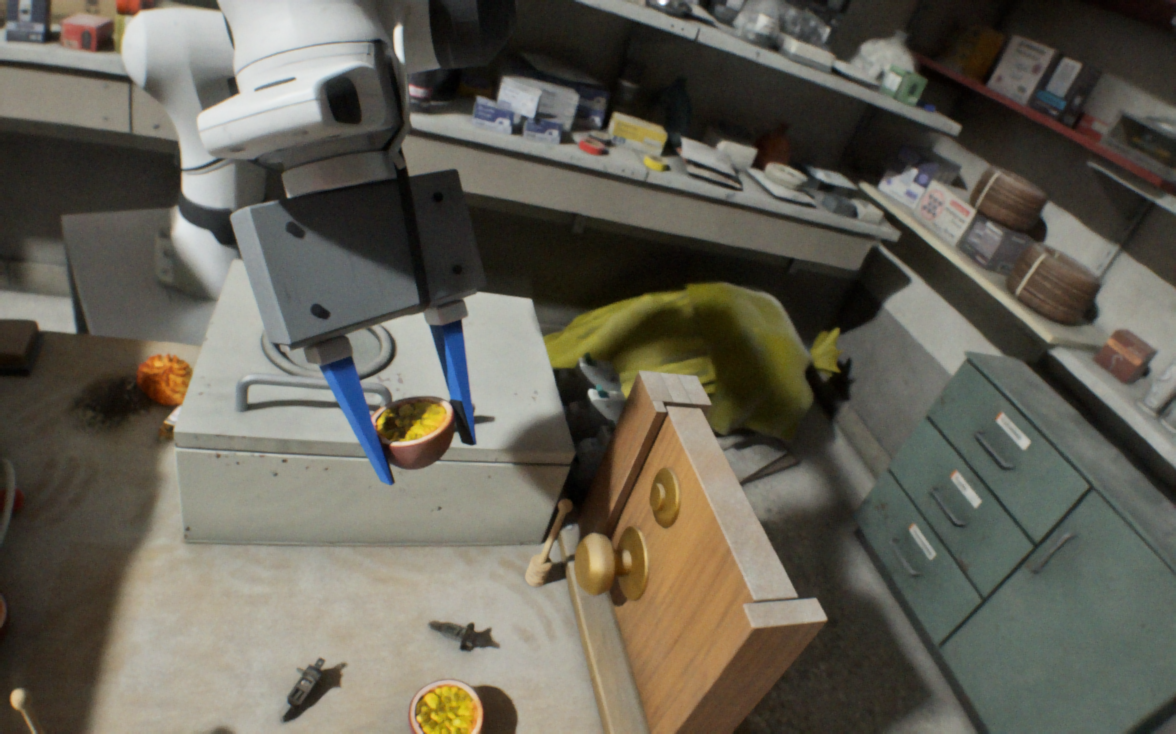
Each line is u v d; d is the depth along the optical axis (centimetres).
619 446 61.1
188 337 85.1
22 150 145.8
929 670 171.7
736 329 195.1
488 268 207.3
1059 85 154.1
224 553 54.2
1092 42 175.3
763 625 40.6
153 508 54.8
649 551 56.2
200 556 53.1
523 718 52.3
